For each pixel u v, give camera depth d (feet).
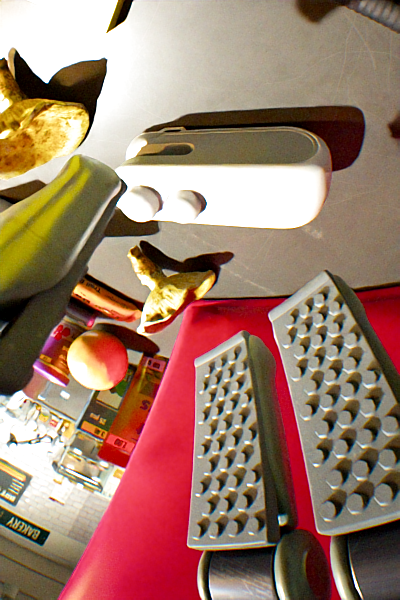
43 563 5.576
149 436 0.461
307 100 0.335
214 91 0.397
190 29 0.364
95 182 0.170
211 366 0.208
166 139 0.437
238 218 0.351
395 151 0.296
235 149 0.358
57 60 0.493
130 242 0.691
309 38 0.293
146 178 0.392
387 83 0.264
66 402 9.255
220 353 0.211
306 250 0.462
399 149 0.291
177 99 0.433
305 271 0.488
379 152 0.311
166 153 0.439
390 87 0.264
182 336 0.628
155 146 0.440
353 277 0.435
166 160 0.392
